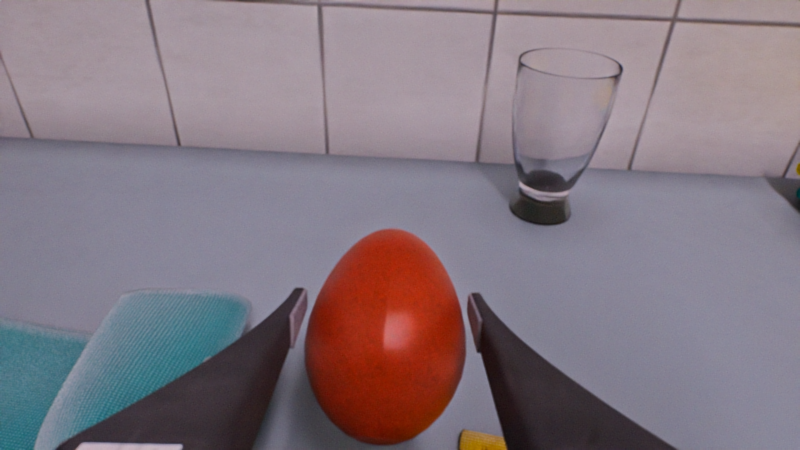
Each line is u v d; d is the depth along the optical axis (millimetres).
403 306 175
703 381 310
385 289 178
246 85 502
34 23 480
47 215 428
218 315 278
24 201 444
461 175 509
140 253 391
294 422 277
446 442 271
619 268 396
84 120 531
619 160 526
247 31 474
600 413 115
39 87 513
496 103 500
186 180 483
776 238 437
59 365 295
